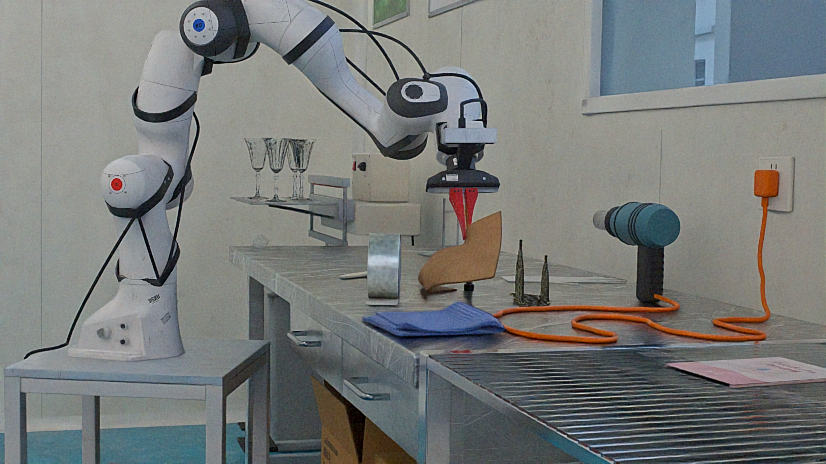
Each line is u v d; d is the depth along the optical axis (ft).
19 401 6.714
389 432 5.130
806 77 5.514
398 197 10.874
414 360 4.318
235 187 13.570
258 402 7.868
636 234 6.037
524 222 9.008
